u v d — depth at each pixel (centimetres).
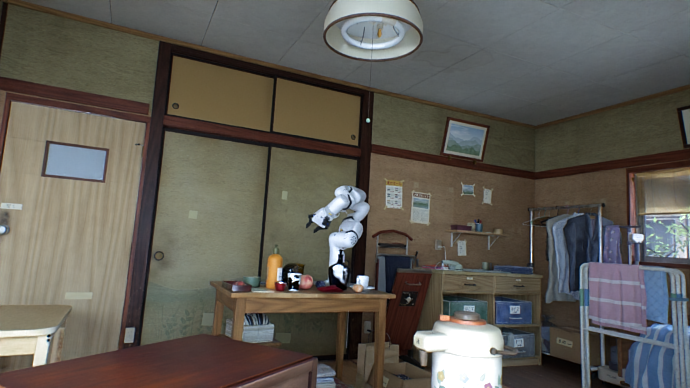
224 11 290.8
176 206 332.6
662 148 379.9
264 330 229.8
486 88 395.7
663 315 256.3
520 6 265.3
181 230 332.7
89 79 311.3
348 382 312.9
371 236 397.6
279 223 362.5
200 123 339.8
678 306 245.7
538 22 282.0
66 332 293.3
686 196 362.2
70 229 299.0
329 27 195.8
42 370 121.4
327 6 276.8
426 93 416.3
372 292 245.8
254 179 360.2
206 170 344.3
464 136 444.8
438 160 435.1
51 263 292.9
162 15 302.0
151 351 145.9
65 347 292.4
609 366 355.5
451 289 366.9
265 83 371.4
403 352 378.8
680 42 299.4
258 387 125.1
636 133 400.4
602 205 389.0
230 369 130.1
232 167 353.2
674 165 368.7
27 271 287.2
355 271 386.2
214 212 344.2
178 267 329.6
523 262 475.2
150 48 330.2
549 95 404.7
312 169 379.4
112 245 308.6
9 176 287.5
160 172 329.8
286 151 370.5
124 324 306.4
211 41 335.7
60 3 296.5
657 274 259.9
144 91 325.8
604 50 314.9
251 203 357.4
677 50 310.4
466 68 355.8
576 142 452.4
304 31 311.2
